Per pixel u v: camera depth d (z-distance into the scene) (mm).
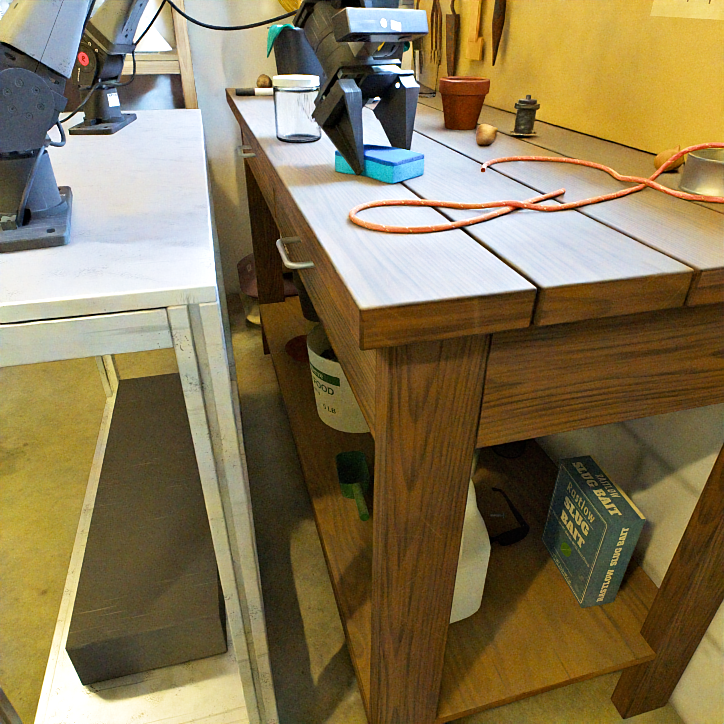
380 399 493
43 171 544
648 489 978
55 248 508
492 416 510
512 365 485
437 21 1460
